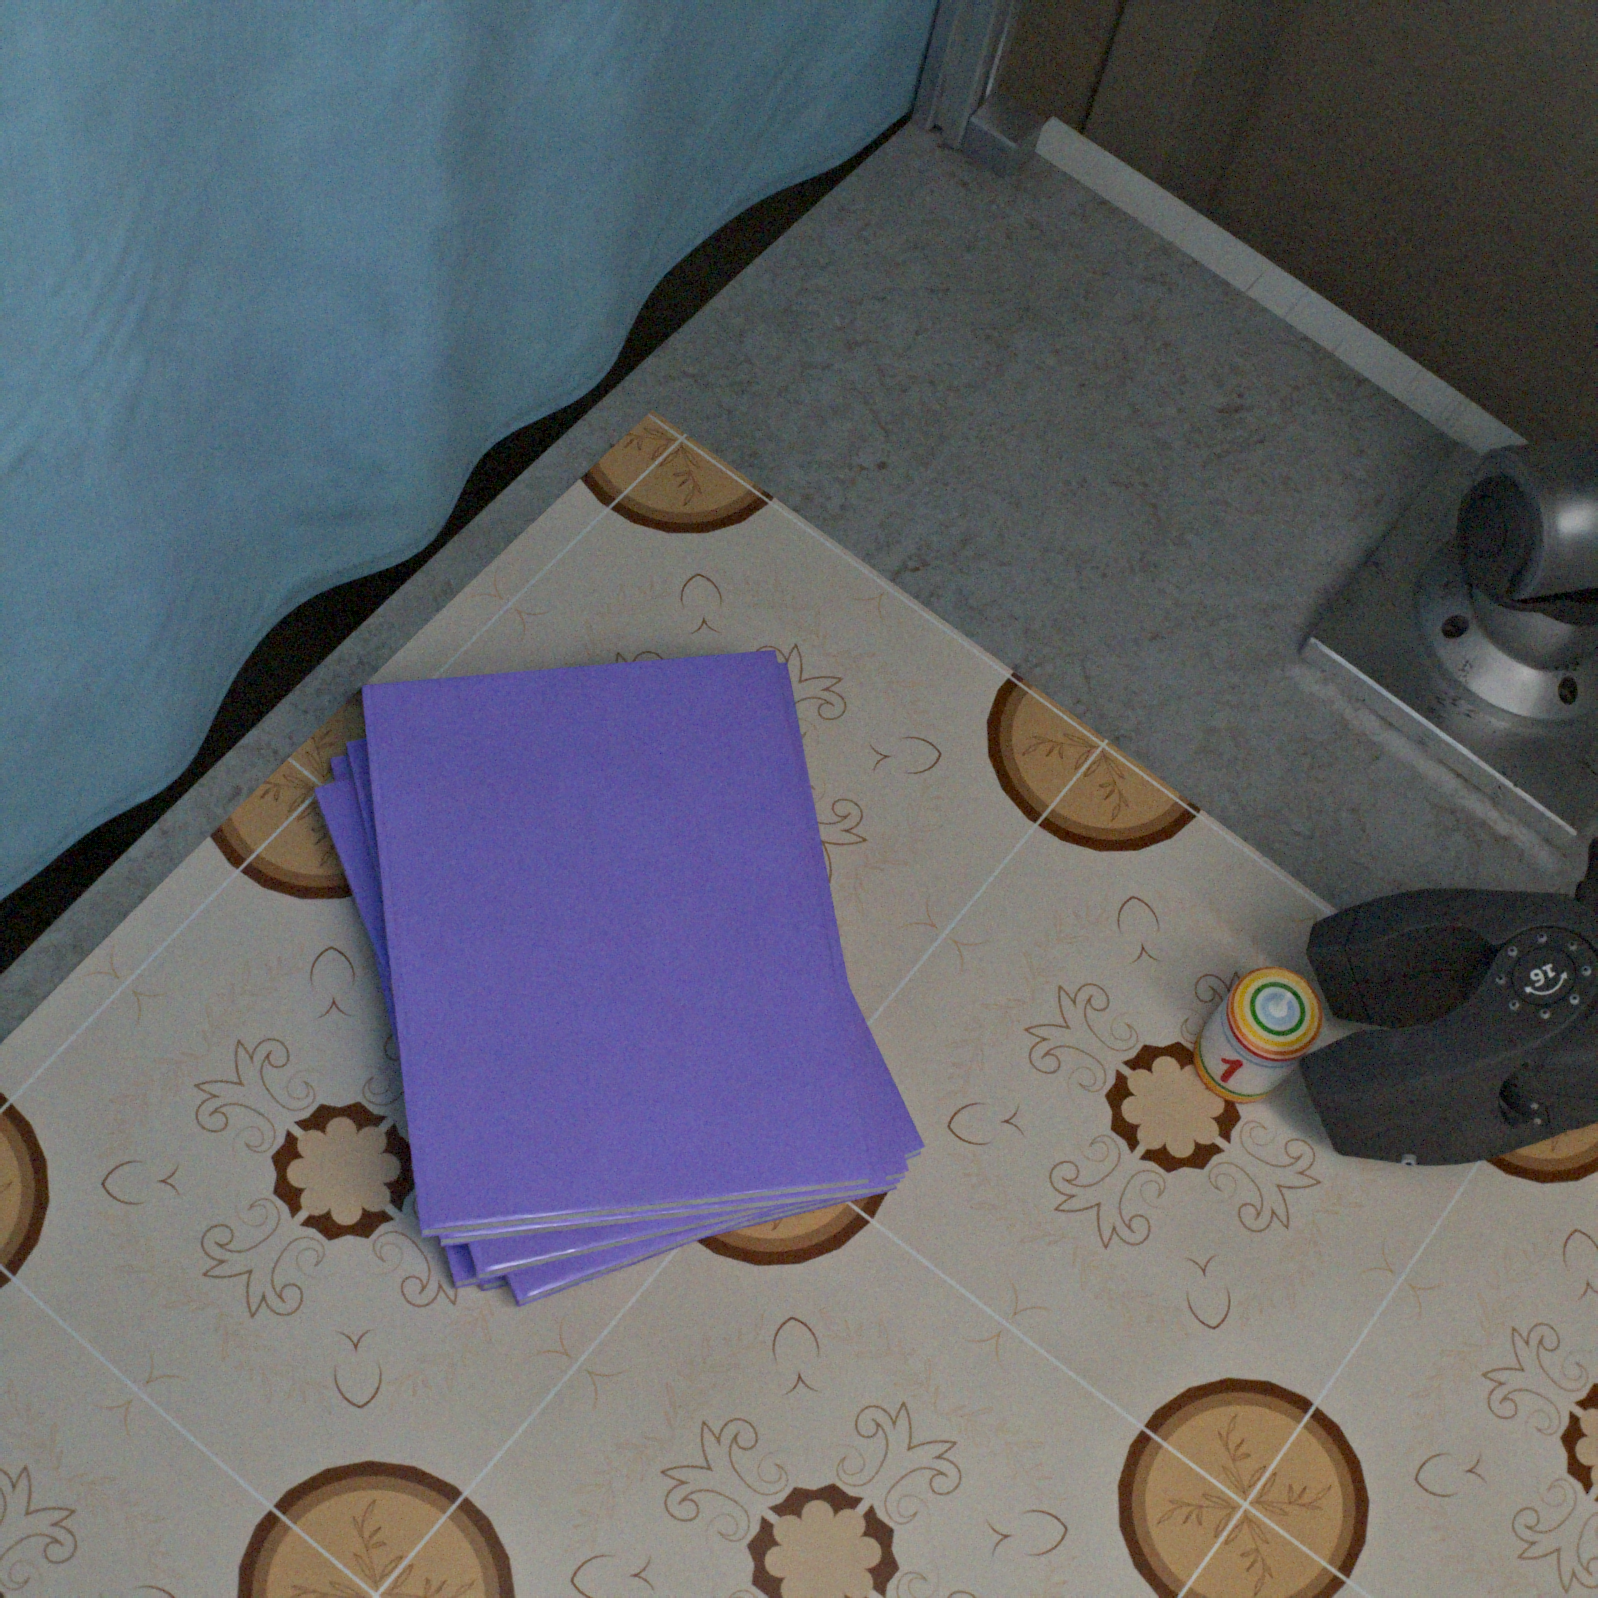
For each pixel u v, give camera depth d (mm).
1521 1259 1003
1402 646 1114
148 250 761
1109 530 1142
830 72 1146
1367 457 1183
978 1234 978
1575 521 994
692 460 1125
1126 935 1046
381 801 967
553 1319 939
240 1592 874
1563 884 1090
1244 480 1166
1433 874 1083
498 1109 917
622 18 927
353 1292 932
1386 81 1751
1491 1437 966
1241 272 1230
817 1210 973
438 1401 918
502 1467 910
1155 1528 932
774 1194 926
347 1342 923
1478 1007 911
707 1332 945
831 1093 938
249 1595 874
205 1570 876
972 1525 924
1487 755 1094
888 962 1026
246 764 1029
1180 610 1127
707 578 1098
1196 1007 1036
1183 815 1076
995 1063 1012
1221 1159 1006
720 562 1103
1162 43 1636
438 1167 903
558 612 1080
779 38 1093
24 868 982
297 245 858
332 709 1046
